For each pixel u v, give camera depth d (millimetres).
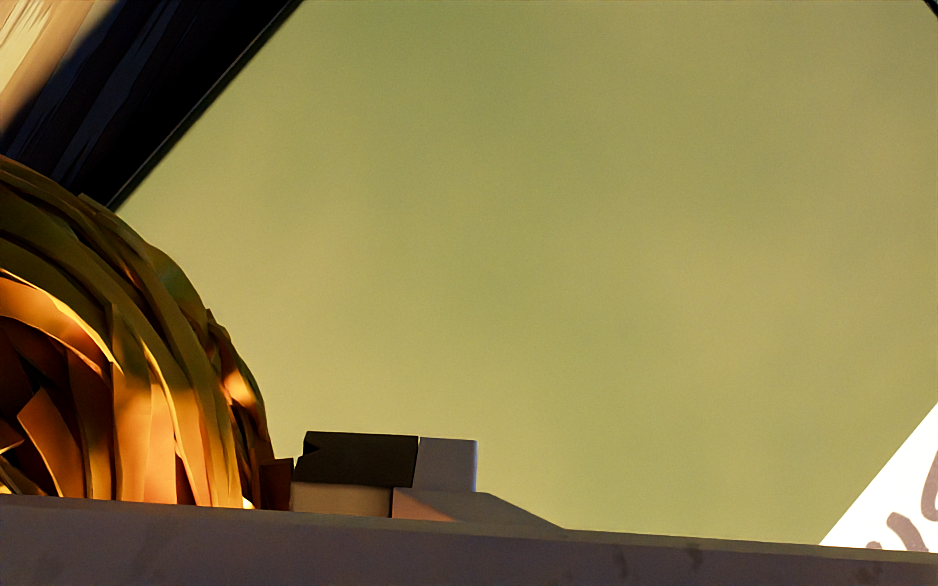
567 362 342
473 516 167
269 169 315
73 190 323
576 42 329
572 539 138
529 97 328
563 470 346
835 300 359
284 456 326
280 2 327
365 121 319
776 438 360
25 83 317
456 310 332
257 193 315
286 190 317
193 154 310
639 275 343
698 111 340
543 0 326
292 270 320
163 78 325
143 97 324
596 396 345
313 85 314
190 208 311
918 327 367
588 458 347
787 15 343
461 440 188
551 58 328
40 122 319
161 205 310
